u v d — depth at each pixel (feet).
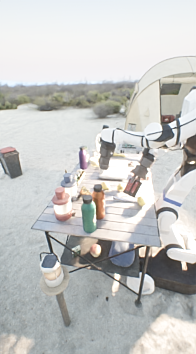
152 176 9.217
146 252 2.926
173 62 13.910
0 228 6.117
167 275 3.908
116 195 3.780
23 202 7.467
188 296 3.994
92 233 2.821
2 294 4.152
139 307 3.810
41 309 3.848
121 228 2.902
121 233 2.803
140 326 3.525
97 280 4.384
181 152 12.261
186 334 3.392
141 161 3.350
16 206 7.228
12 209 7.057
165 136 2.202
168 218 3.491
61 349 3.252
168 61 14.446
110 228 2.910
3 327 3.578
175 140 2.223
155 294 4.052
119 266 3.700
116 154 5.766
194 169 2.961
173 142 2.250
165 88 19.987
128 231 2.839
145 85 13.734
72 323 3.601
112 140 2.752
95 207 2.682
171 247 3.981
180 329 3.464
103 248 4.121
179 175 3.544
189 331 3.432
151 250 4.458
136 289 4.063
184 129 2.118
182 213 6.537
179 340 3.316
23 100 47.900
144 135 2.366
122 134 2.693
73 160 11.534
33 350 3.251
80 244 4.245
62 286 2.649
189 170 3.003
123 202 3.542
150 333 3.422
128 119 14.752
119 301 3.944
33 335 3.448
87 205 2.573
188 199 7.309
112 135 2.717
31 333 3.477
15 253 5.172
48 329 3.526
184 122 2.115
